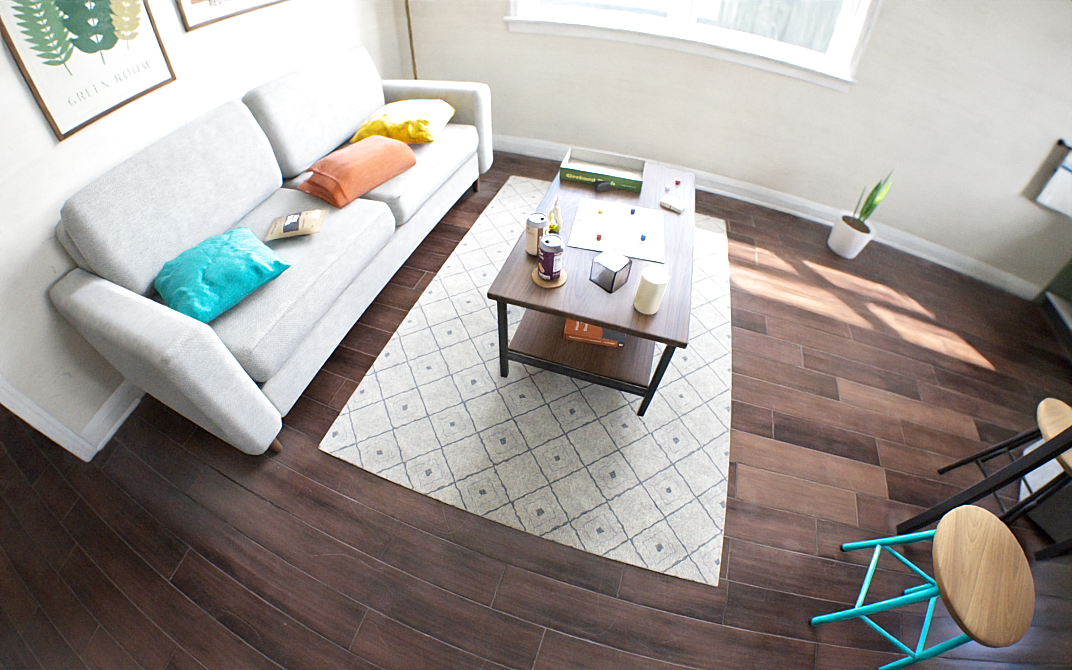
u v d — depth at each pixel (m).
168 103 1.154
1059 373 1.395
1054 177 1.283
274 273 1.076
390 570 1.014
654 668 0.847
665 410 1.347
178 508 1.075
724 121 2.040
